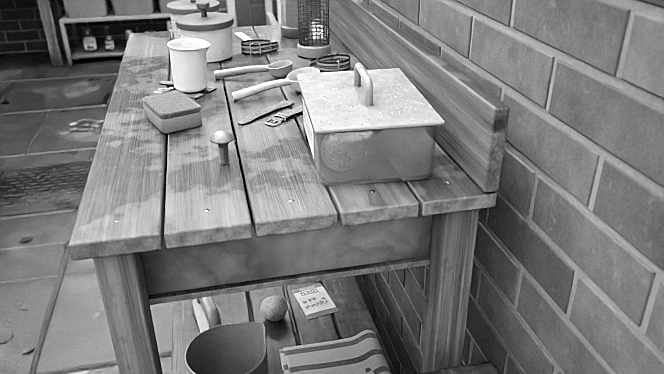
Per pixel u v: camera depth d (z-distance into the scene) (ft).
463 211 2.496
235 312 4.574
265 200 2.393
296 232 2.557
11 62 13.736
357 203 2.366
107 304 2.322
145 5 13.357
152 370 2.513
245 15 15.211
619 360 2.124
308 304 4.630
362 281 5.977
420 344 4.382
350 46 4.288
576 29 2.149
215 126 3.080
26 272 6.575
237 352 3.611
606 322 2.173
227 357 3.619
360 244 2.659
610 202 2.070
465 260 2.618
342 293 4.763
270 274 2.625
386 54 3.480
